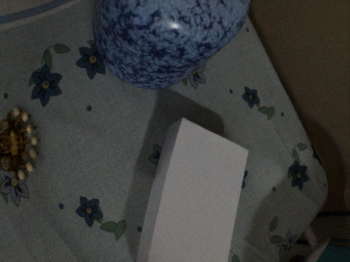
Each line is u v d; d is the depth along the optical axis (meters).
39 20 0.138
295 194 0.264
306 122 0.407
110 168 0.161
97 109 0.163
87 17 0.166
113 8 0.121
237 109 0.243
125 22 0.124
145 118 0.187
